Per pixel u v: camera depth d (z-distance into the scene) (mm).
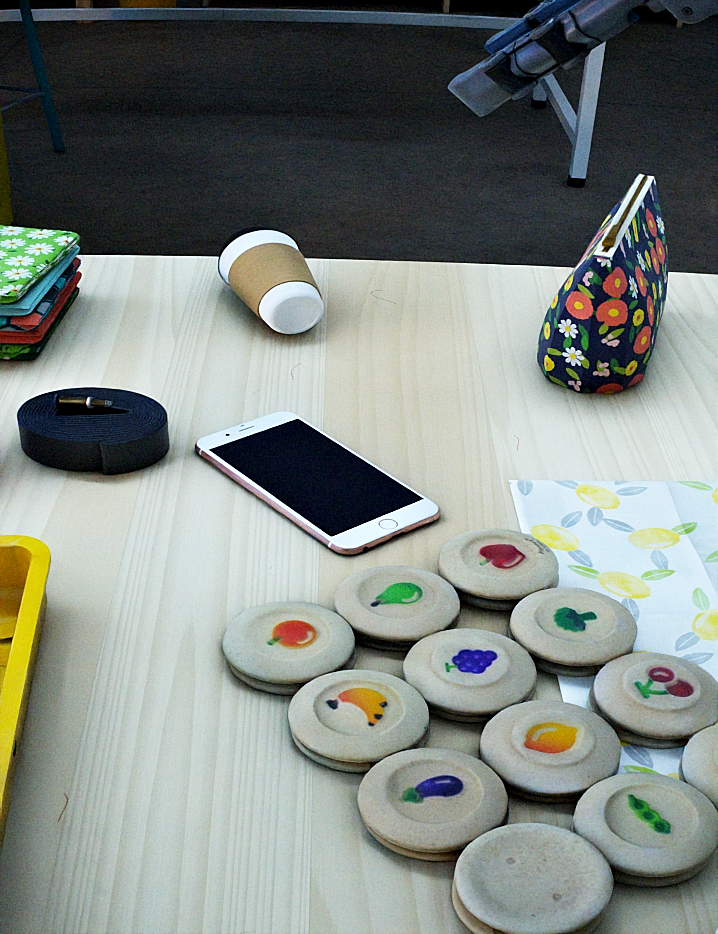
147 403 822
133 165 3394
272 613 663
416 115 3874
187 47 4545
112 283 1035
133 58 4393
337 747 584
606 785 567
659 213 964
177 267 1066
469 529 762
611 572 730
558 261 2933
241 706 627
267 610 664
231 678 644
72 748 596
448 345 962
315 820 565
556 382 915
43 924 506
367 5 5288
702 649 674
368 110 3900
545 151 3627
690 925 518
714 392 919
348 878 537
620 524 771
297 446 819
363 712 603
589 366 887
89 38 4656
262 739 608
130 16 3779
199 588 704
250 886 531
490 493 796
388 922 517
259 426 838
